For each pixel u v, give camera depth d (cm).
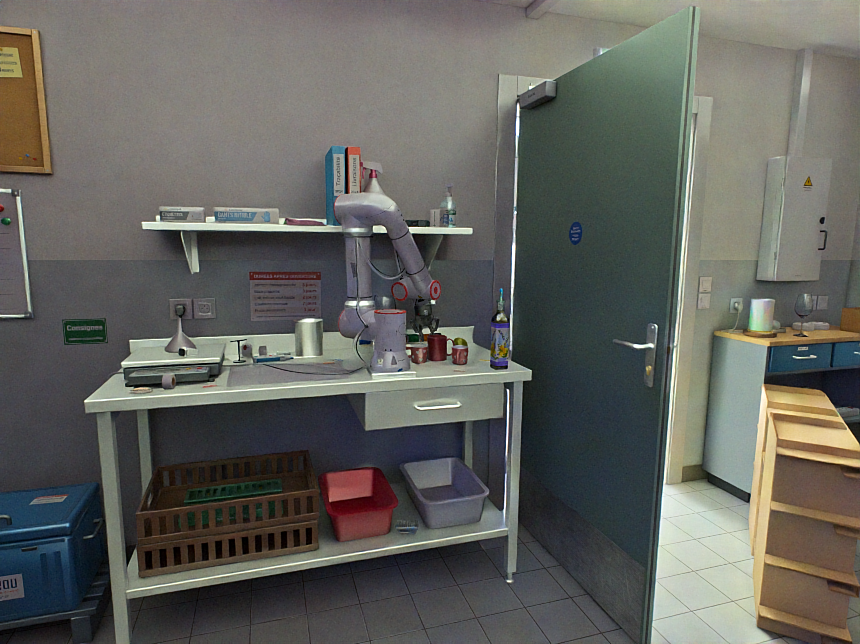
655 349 168.1
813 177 291.8
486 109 243.7
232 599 204.9
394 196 236.8
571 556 219.3
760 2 234.8
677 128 156.6
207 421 226.7
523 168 245.6
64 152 197.8
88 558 191.9
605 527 196.8
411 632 188.3
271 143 218.6
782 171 287.9
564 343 218.4
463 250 250.1
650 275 169.5
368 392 184.9
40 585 175.9
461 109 240.2
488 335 260.3
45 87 193.2
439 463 248.8
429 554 235.9
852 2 234.0
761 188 297.5
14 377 203.3
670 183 160.0
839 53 295.3
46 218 199.1
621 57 178.7
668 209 161.1
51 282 202.5
